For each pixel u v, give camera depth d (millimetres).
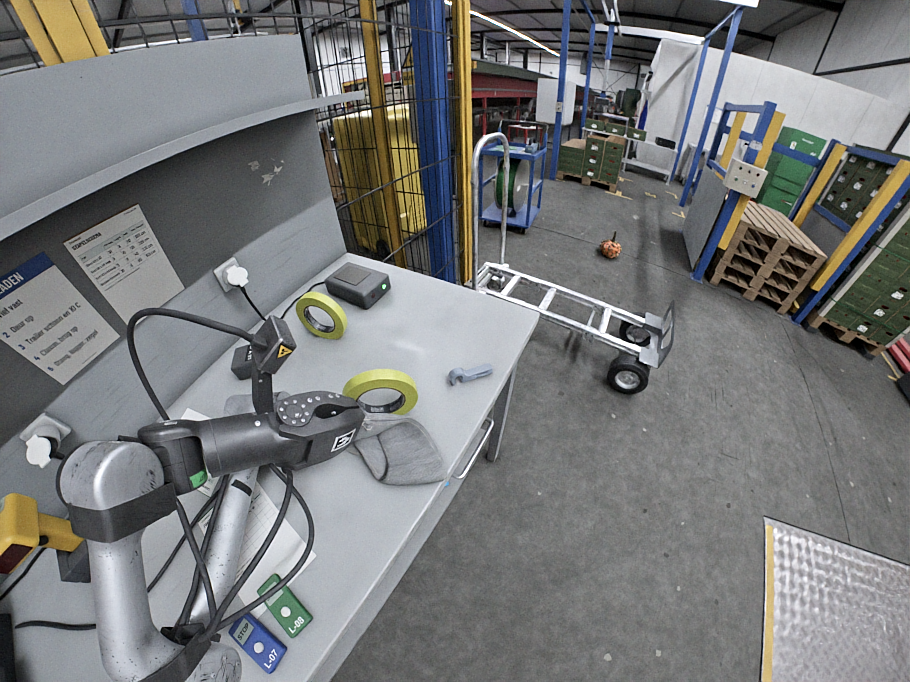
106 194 283
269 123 508
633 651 678
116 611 93
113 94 230
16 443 212
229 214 524
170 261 435
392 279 800
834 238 1552
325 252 842
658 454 1294
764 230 1755
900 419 1056
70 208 240
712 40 8052
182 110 336
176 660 106
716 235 2031
